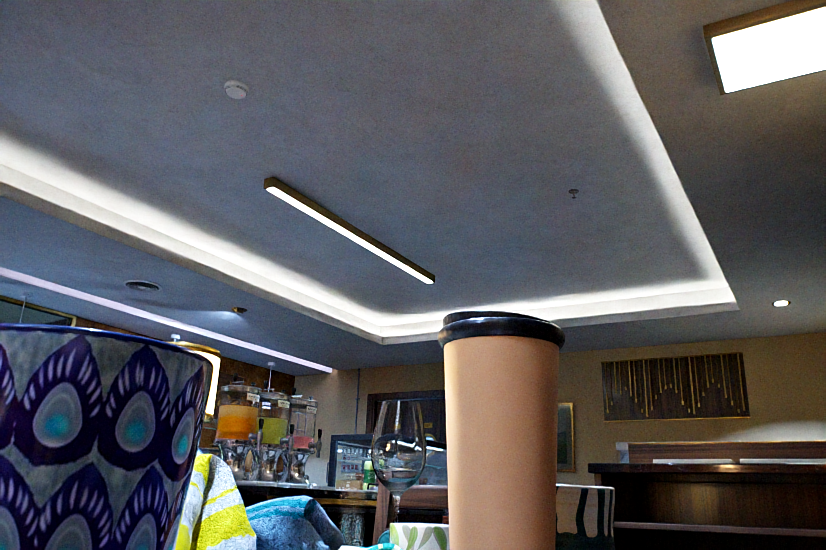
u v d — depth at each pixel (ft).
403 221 15.365
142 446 0.705
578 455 22.441
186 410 0.761
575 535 1.639
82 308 20.017
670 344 22.026
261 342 23.888
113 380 0.692
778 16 7.350
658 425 21.486
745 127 9.724
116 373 0.695
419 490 4.539
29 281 17.822
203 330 22.712
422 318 23.153
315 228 15.937
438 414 25.568
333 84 10.456
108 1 8.881
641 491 7.174
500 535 1.334
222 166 13.148
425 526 2.625
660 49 8.169
